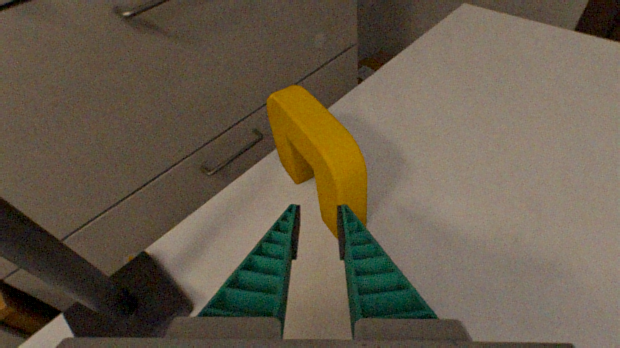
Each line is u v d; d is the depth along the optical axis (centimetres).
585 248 23.4
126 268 24.4
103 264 70.9
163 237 27.2
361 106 34.8
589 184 26.5
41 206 56.6
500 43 39.3
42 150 52.6
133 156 63.7
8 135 48.6
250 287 11.8
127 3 50.9
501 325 20.9
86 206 62.0
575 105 32.0
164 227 77.7
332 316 22.1
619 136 29.2
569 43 38.1
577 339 20.0
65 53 48.6
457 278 22.9
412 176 28.6
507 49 38.5
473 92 34.5
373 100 35.2
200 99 67.7
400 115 33.4
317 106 21.3
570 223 24.6
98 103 54.9
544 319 20.9
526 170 27.9
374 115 33.8
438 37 41.4
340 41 88.8
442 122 32.2
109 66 53.3
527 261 23.2
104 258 70.4
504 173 27.9
